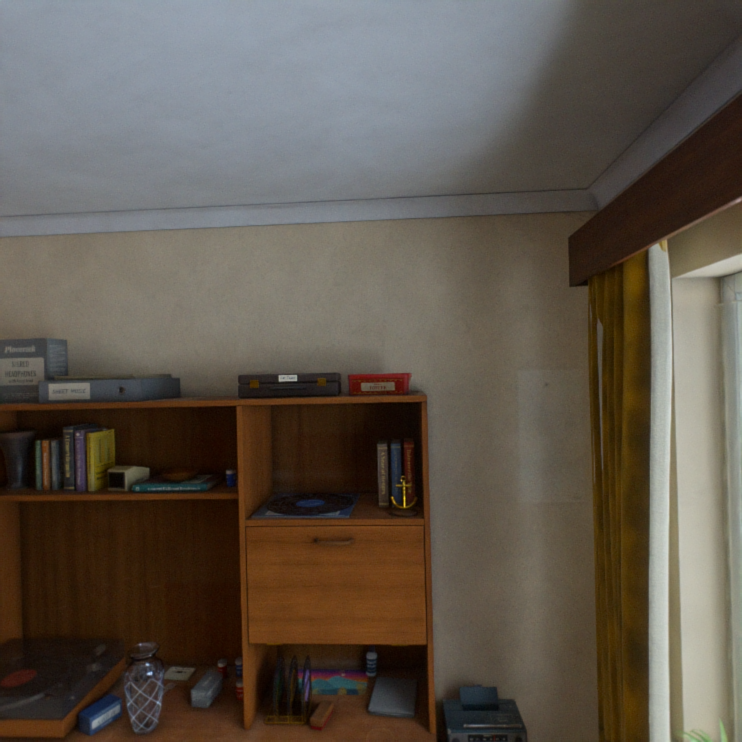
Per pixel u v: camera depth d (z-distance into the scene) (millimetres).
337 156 1532
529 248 1931
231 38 987
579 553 1918
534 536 1929
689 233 1318
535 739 1928
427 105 1253
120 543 2009
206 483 1788
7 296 2064
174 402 1630
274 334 1993
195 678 1903
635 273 1244
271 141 1423
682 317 1408
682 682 1409
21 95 1164
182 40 989
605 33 1000
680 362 1408
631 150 1522
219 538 1984
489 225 1940
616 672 1401
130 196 1821
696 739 1280
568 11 936
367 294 1970
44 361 1802
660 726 1186
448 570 1949
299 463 1963
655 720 1185
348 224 1975
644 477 1248
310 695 1785
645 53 1067
